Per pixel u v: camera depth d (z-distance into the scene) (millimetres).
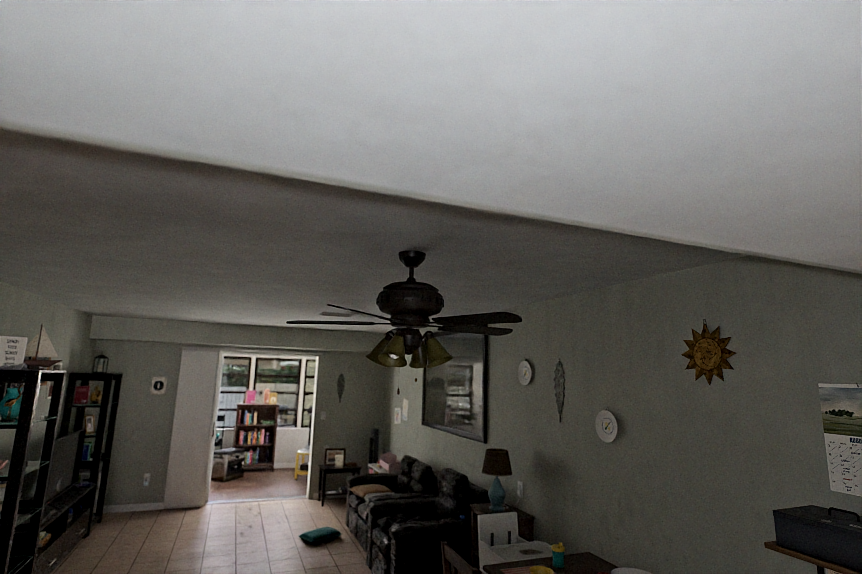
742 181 638
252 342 6778
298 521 6015
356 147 574
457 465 5065
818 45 379
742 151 556
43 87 469
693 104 465
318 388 7350
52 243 2520
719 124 499
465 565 2360
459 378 5191
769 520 2139
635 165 600
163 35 390
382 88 454
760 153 559
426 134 538
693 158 577
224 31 384
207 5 357
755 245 930
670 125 504
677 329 2683
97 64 431
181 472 6443
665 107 471
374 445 7347
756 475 2210
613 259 2504
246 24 375
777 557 2094
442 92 458
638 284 2979
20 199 1855
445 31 376
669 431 2668
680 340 2658
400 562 3814
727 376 2385
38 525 3669
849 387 1899
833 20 353
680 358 2647
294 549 5068
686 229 845
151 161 1477
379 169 634
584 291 3438
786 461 2097
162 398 6565
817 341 2029
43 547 4083
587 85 440
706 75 421
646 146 551
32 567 3619
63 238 2413
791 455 2081
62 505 4460
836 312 1975
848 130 504
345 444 7365
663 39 378
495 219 1924
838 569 1636
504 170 626
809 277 2081
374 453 7202
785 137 522
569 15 356
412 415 6459
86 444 5472
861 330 1889
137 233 2282
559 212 778
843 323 1948
